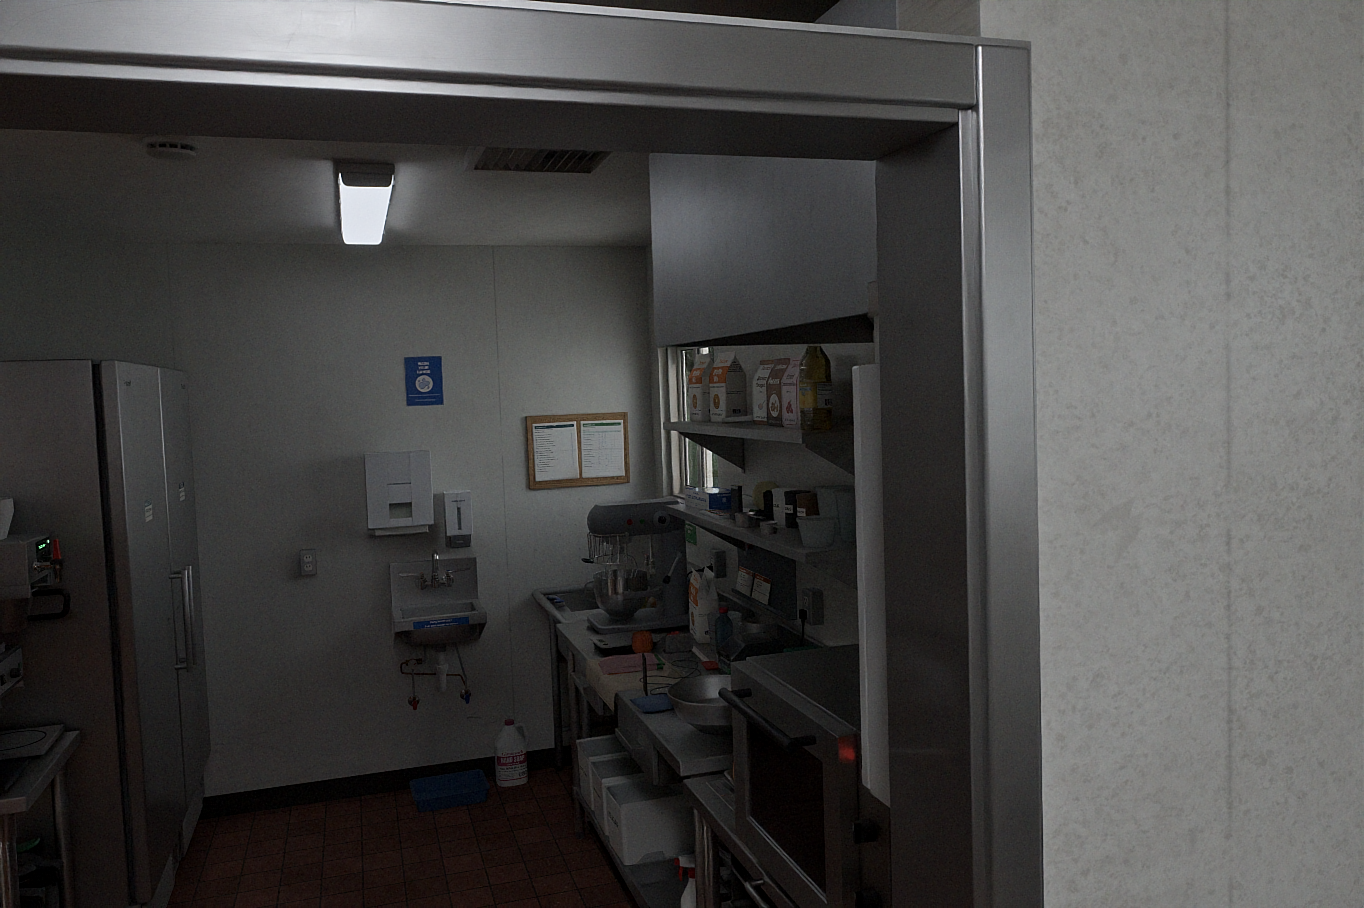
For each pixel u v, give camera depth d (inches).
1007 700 30.25
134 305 174.39
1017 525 30.09
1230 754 33.65
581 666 150.43
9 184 125.67
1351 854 35.50
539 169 120.84
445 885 153.77
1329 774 35.02
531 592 197.43
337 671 187.18
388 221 161.85
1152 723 32.62
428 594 190.36
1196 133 32.10
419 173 127.59
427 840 169.51
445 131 28.27
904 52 28.30
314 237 175.30
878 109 28.54
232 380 179.60
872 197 56.94
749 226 74.32
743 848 87.26
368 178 121.22
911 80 28.40
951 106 29.02
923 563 32.44
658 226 95.63
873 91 28.06
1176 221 32.01
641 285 201.33
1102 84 30.95
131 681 125.19
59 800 120.93
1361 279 34.45
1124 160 31.32
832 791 67.62
